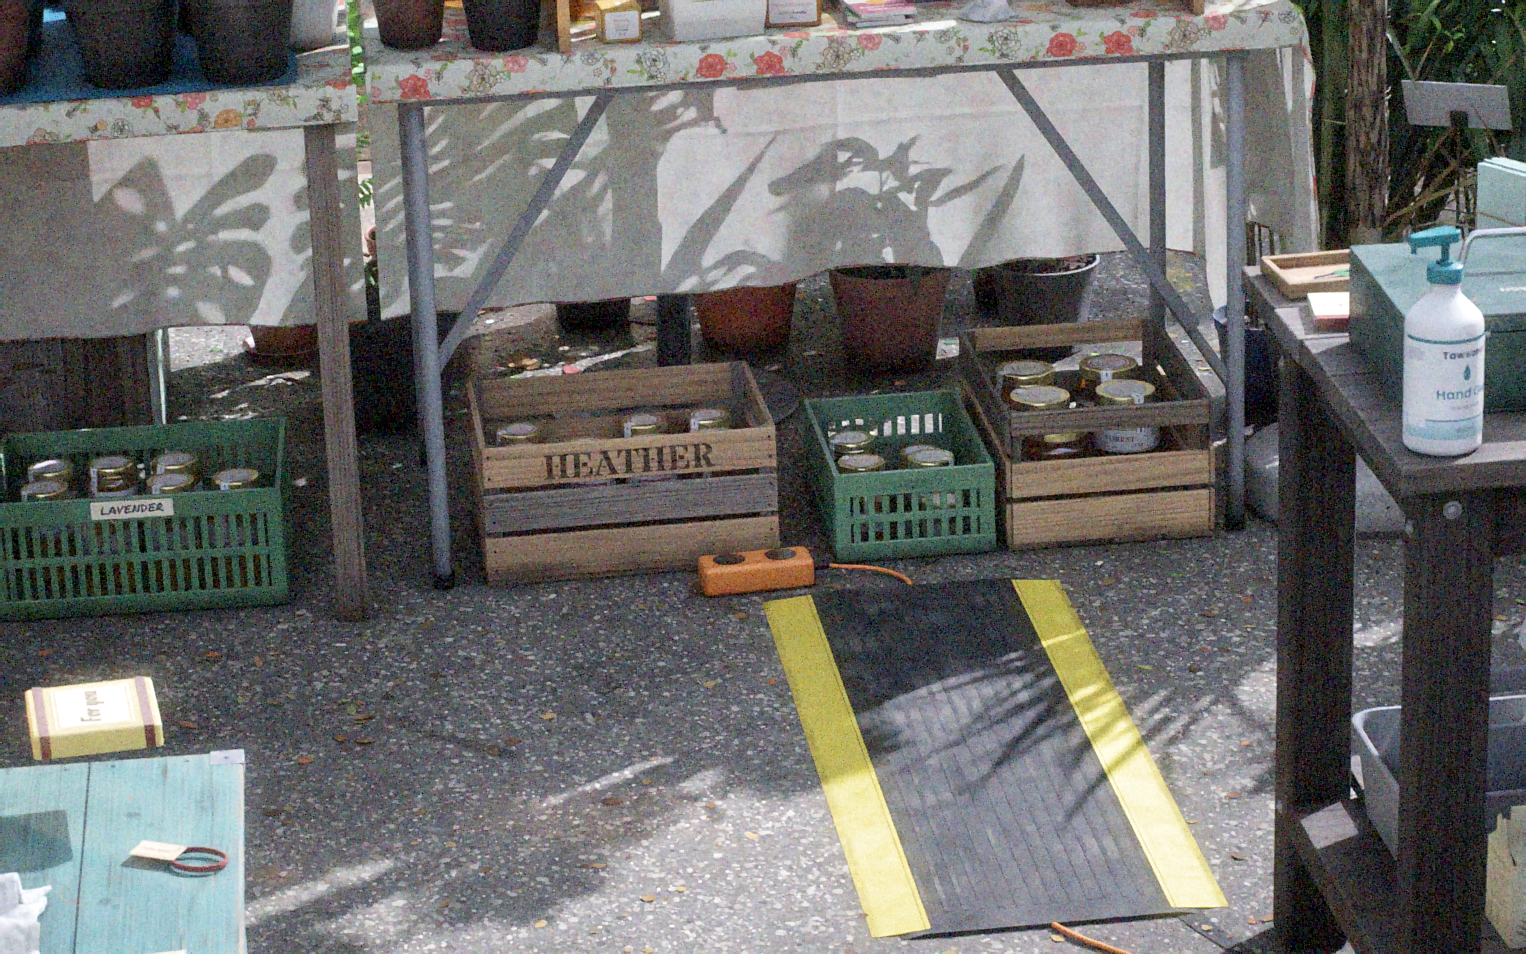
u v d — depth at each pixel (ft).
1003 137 19.919
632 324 21.754
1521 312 12.299
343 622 17.825
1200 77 19.874
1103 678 16.900
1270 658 17.036
